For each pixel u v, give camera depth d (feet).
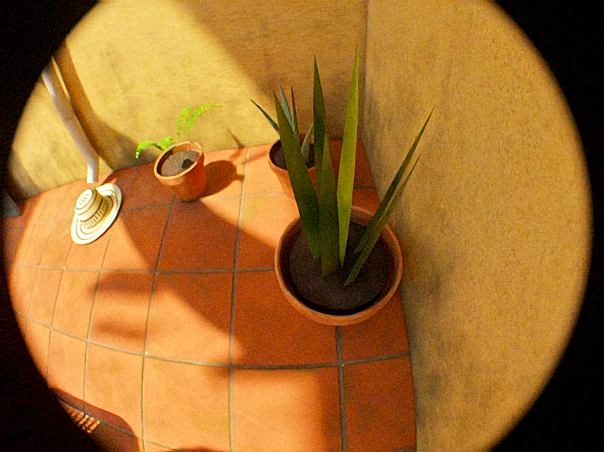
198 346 2.309
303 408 1.940
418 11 1.230
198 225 3.129
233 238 2.990
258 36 2.530
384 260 1.912
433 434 1.338
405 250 2.328
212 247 2.941
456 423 1.081
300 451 1.689
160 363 2.190
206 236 3.030
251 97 3.231
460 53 0.980
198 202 3.339
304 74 2.992
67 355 2.112
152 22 2.114
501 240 0.944
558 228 0.563
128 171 3.913
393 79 2.071
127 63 2.488
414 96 1.721
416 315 2.041
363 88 3.150
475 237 1.177
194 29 2.335
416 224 2.033
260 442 1.754
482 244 1.110
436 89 1.364
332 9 2.259
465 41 0.893
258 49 2.675
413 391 1.913
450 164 1.385
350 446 1.680
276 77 3.013
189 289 2.661
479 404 0.911
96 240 3.128
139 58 2.481
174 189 3.055
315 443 1.730
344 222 1.571
